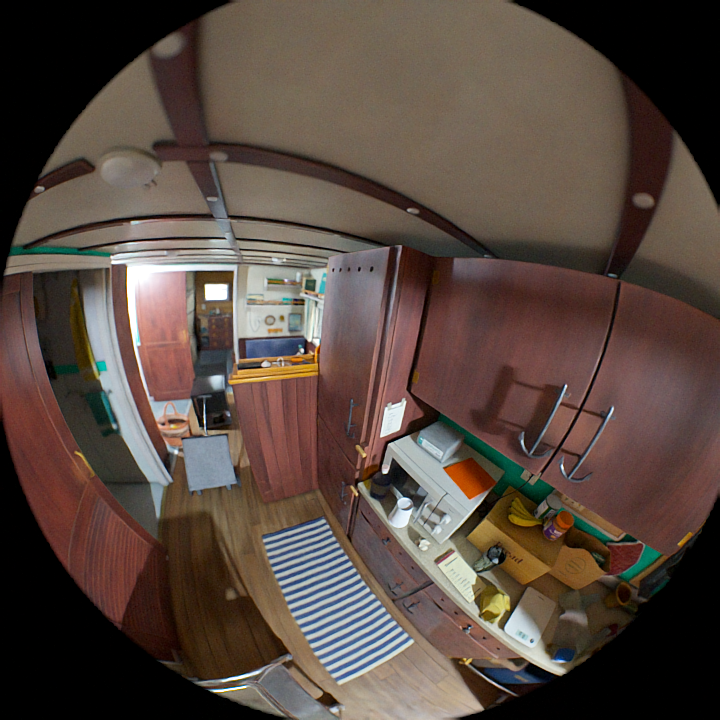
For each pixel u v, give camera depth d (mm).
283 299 2612
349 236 726
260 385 1036
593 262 306
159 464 1013
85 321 493
